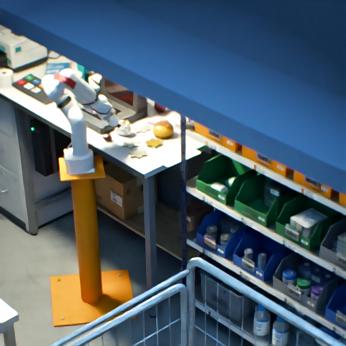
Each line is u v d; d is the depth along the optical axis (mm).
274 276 4653
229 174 4913
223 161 4866
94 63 586
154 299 2870
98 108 4825
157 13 613
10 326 3998
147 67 565
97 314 5359
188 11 591
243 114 516
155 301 2869
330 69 525
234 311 5040
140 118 5217
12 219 6150
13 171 5834
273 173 4339
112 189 5687
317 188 4176
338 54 517
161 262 5743
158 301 2875
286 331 4823
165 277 5303
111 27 611
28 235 6014
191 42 589
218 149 4555
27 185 5801
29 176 5781
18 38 5664
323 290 4487
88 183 5012
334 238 4360
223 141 4526
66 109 4912
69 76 4691
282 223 4509
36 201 5955
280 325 4889
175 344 5157
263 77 549
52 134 5617
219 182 4865
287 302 4624
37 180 5890
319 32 521
